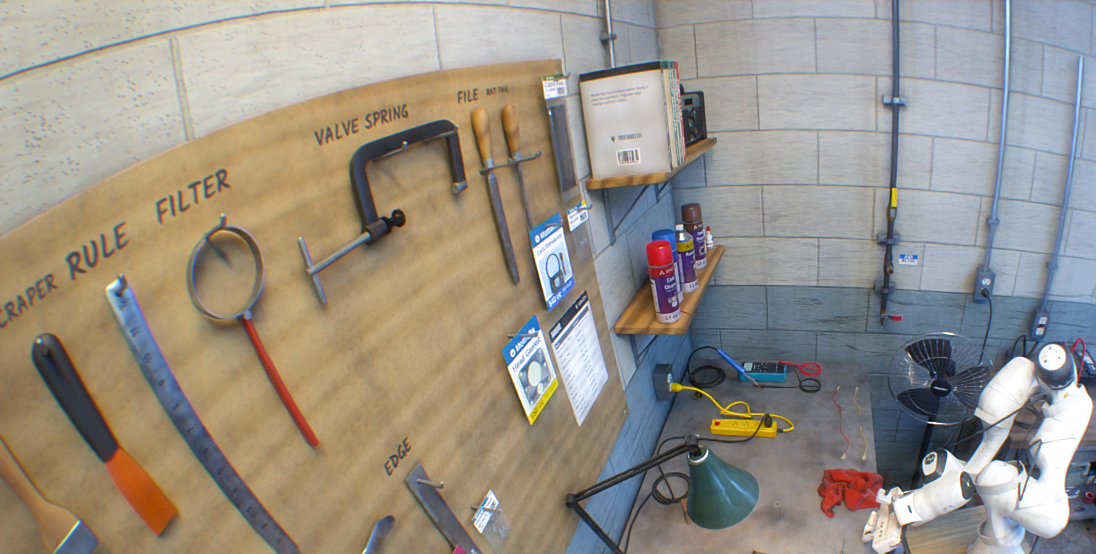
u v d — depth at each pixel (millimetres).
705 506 888
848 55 1294
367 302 430
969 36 1174
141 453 140
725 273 1833
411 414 514
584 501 1036
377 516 438
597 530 966
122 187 103
